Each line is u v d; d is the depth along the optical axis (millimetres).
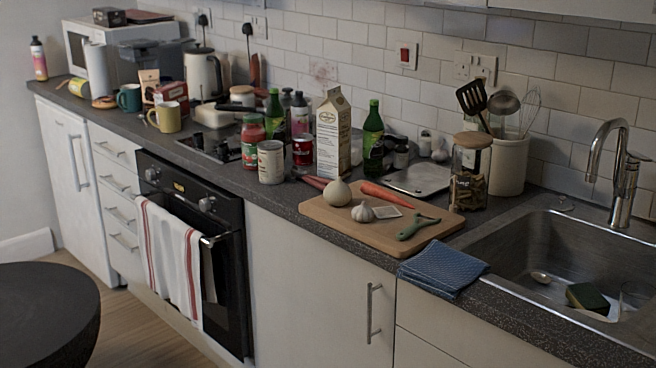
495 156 1703
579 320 1205
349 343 1679
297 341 1871
